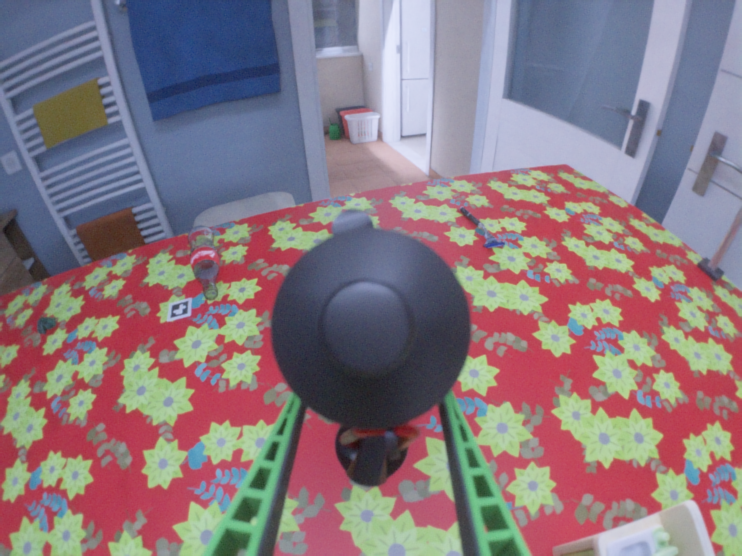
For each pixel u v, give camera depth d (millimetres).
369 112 3395
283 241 610
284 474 92
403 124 3398
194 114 1068
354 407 76
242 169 1285
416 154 3138
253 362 408
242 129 1179
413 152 3183
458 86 1952
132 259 597
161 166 1138
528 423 329
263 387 381
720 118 510
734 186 543
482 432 327
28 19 562
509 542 69
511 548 67
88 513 238
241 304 489
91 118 842
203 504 270
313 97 1185
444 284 81
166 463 299
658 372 351
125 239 1175
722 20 469
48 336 435
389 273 79
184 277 544
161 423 337
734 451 239
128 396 361
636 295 465
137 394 365
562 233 605
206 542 240
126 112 898
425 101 3292
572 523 238
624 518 228
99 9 637
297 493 286
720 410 286
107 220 1093
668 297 455
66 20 638
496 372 384
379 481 116
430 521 261
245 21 853
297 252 582
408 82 3094
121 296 511
